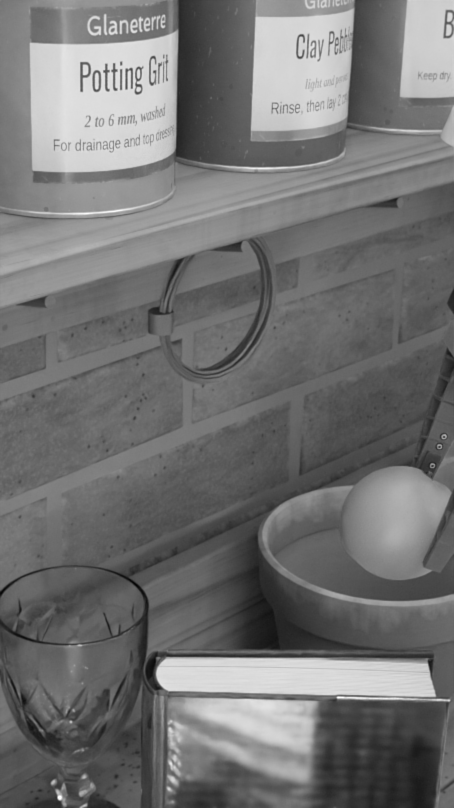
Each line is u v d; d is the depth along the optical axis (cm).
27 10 61.9
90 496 93.8
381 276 109.5
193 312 95.5
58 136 63.9
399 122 82.3
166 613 96.9
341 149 76.8
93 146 64.3
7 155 64.7
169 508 99.8
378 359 112.8
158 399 95.5
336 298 106.2
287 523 97.7
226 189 70.8
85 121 63.8
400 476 64.5
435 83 81.5
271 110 72.6
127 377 92.7
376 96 82.1
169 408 96.6
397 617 86.7
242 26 71.0
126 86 64.0
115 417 93.0
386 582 100.9
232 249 83.0
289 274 101.7
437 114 82.3
